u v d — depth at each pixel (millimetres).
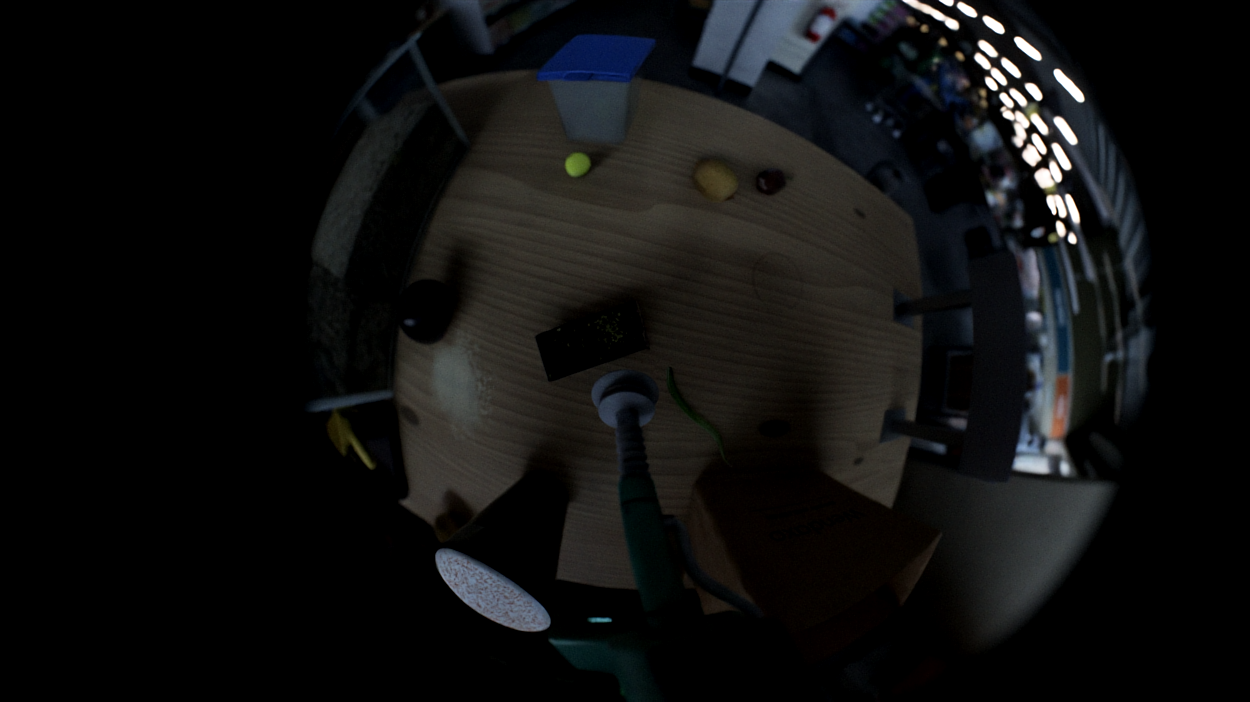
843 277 330
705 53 1079
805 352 289
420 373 123
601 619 131
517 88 187
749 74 1225
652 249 241
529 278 193
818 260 316
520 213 193
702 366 244
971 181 1647
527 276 192
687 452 225
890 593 100
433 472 105
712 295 257
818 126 1696
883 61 2467
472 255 167
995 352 170
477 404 154
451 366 145
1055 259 3674
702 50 1055
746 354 262
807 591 78
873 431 321
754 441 252
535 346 188
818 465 277
